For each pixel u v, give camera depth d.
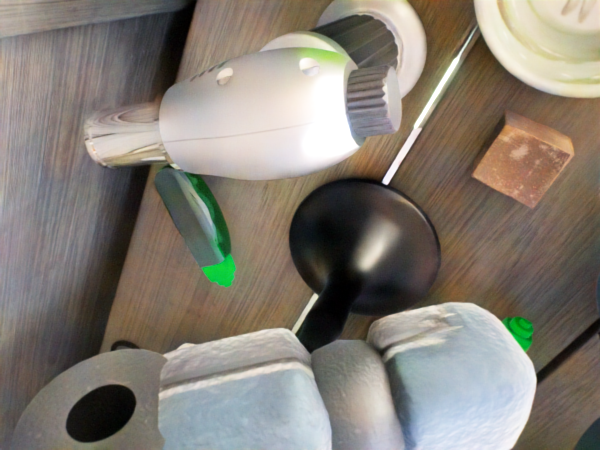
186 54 0.293
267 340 0.055
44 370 0.413
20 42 0.209
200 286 0.374
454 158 0.267
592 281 0.271
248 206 0.327
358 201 0.288
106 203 0.364
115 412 0.060
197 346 0.055
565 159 0.226
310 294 0.342
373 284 0.283
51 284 0.344
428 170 0.275
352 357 0.053
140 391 0.051
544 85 0.216
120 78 0.295
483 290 0.296
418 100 0.260
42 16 0.201
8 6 0.184
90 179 0.327
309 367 0.054
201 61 0.292
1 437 0.412
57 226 0.310
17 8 0.188
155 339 0.420
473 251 0.287
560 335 0.292
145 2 0.257
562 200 0.258
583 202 0.255
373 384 0.051
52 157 0.269
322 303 0.247
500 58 0.217
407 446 0.052
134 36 0.285
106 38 0.254
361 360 0.053
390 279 0.290
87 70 0.255
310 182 0.303
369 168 0.286
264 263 0.343
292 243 0.320
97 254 0.396
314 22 0.260
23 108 0.231
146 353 0.055
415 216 0.283
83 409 0.057
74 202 0.312
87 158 0.311
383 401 0.050
